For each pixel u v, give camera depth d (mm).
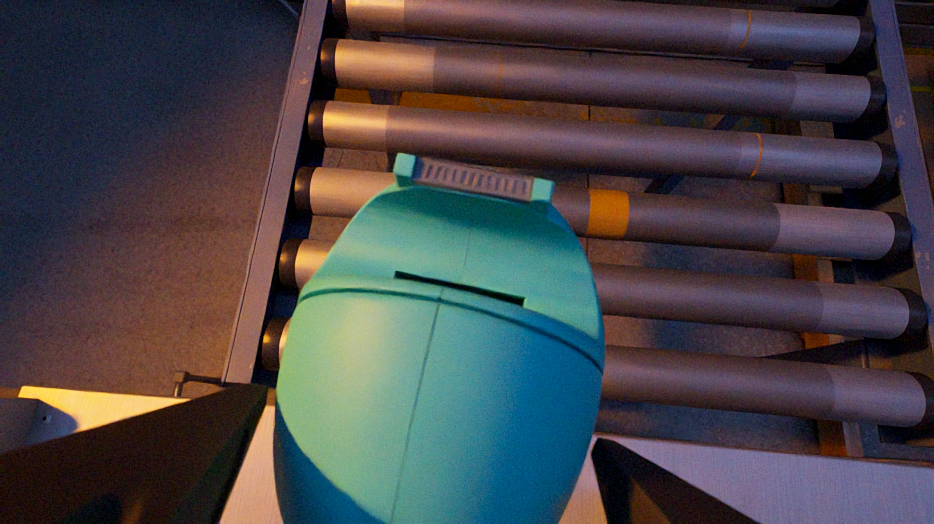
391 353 86
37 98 1525
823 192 1326
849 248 487
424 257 126
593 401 104
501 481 86
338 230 1408
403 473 82
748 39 555
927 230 489
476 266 125
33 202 1427
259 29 1604
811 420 1267
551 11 555
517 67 533
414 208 120
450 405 84
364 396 85
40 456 69
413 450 83
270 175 503
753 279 472
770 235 484
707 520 89
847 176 510
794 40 553
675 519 87
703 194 1445
